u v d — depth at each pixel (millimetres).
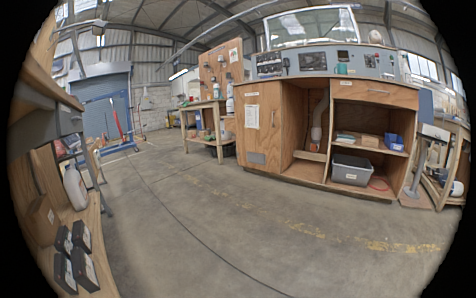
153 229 750
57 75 1736
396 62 524
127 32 3973
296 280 422
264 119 1203
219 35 6737
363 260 382
